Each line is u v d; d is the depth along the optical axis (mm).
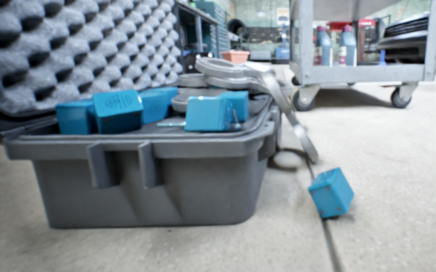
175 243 232
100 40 353
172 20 567
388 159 421
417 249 224
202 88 434
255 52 7753
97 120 244
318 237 239
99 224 250
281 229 251
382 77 750
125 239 237
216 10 4099
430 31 739
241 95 308
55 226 249
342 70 728
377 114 752
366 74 741
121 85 398
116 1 401
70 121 260
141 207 247
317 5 1032
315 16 1309
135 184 242
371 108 840
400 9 8630
